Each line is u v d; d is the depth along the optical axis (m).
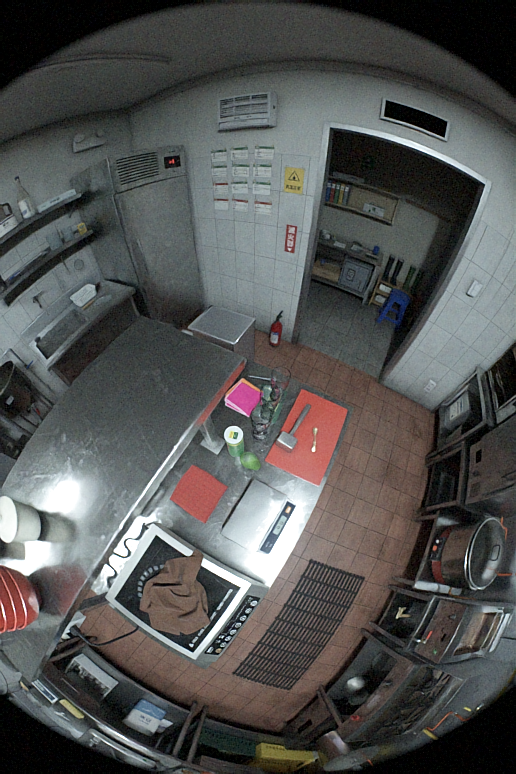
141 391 0.373
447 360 1.440
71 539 0.223
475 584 0.489
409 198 1.569
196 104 0.654
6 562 0.155
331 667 0.702
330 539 1.347
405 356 1.693
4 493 0.233
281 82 0.411
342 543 1.323
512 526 0.624
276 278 1.823
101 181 0.831
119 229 1.170
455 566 0.661
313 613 1.021
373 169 1.514
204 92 0.548
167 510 0.777
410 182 1.394
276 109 0.615
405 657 0.385
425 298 2.276
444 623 0.414
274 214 1.343
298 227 1.350
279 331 2.141
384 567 1.175
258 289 2.019
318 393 1.082
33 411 1.379
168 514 0.768
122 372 0.396
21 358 1.309
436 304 1.193
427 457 1.609
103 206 1.023
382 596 1.035
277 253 1.617
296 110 0.591
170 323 2.129
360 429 1.827
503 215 0.427
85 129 0.560
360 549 1.283
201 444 0.932
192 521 0.759
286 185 1.109
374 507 1.456
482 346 1.130
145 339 0.444
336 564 1.236
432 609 0.570
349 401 1.981
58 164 0.651
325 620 0.977
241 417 1.009
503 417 0.881
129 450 0.313
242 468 0.884
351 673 0.557
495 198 0.391
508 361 0.989
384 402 1.976
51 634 0.103
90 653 0.518
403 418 1.878
